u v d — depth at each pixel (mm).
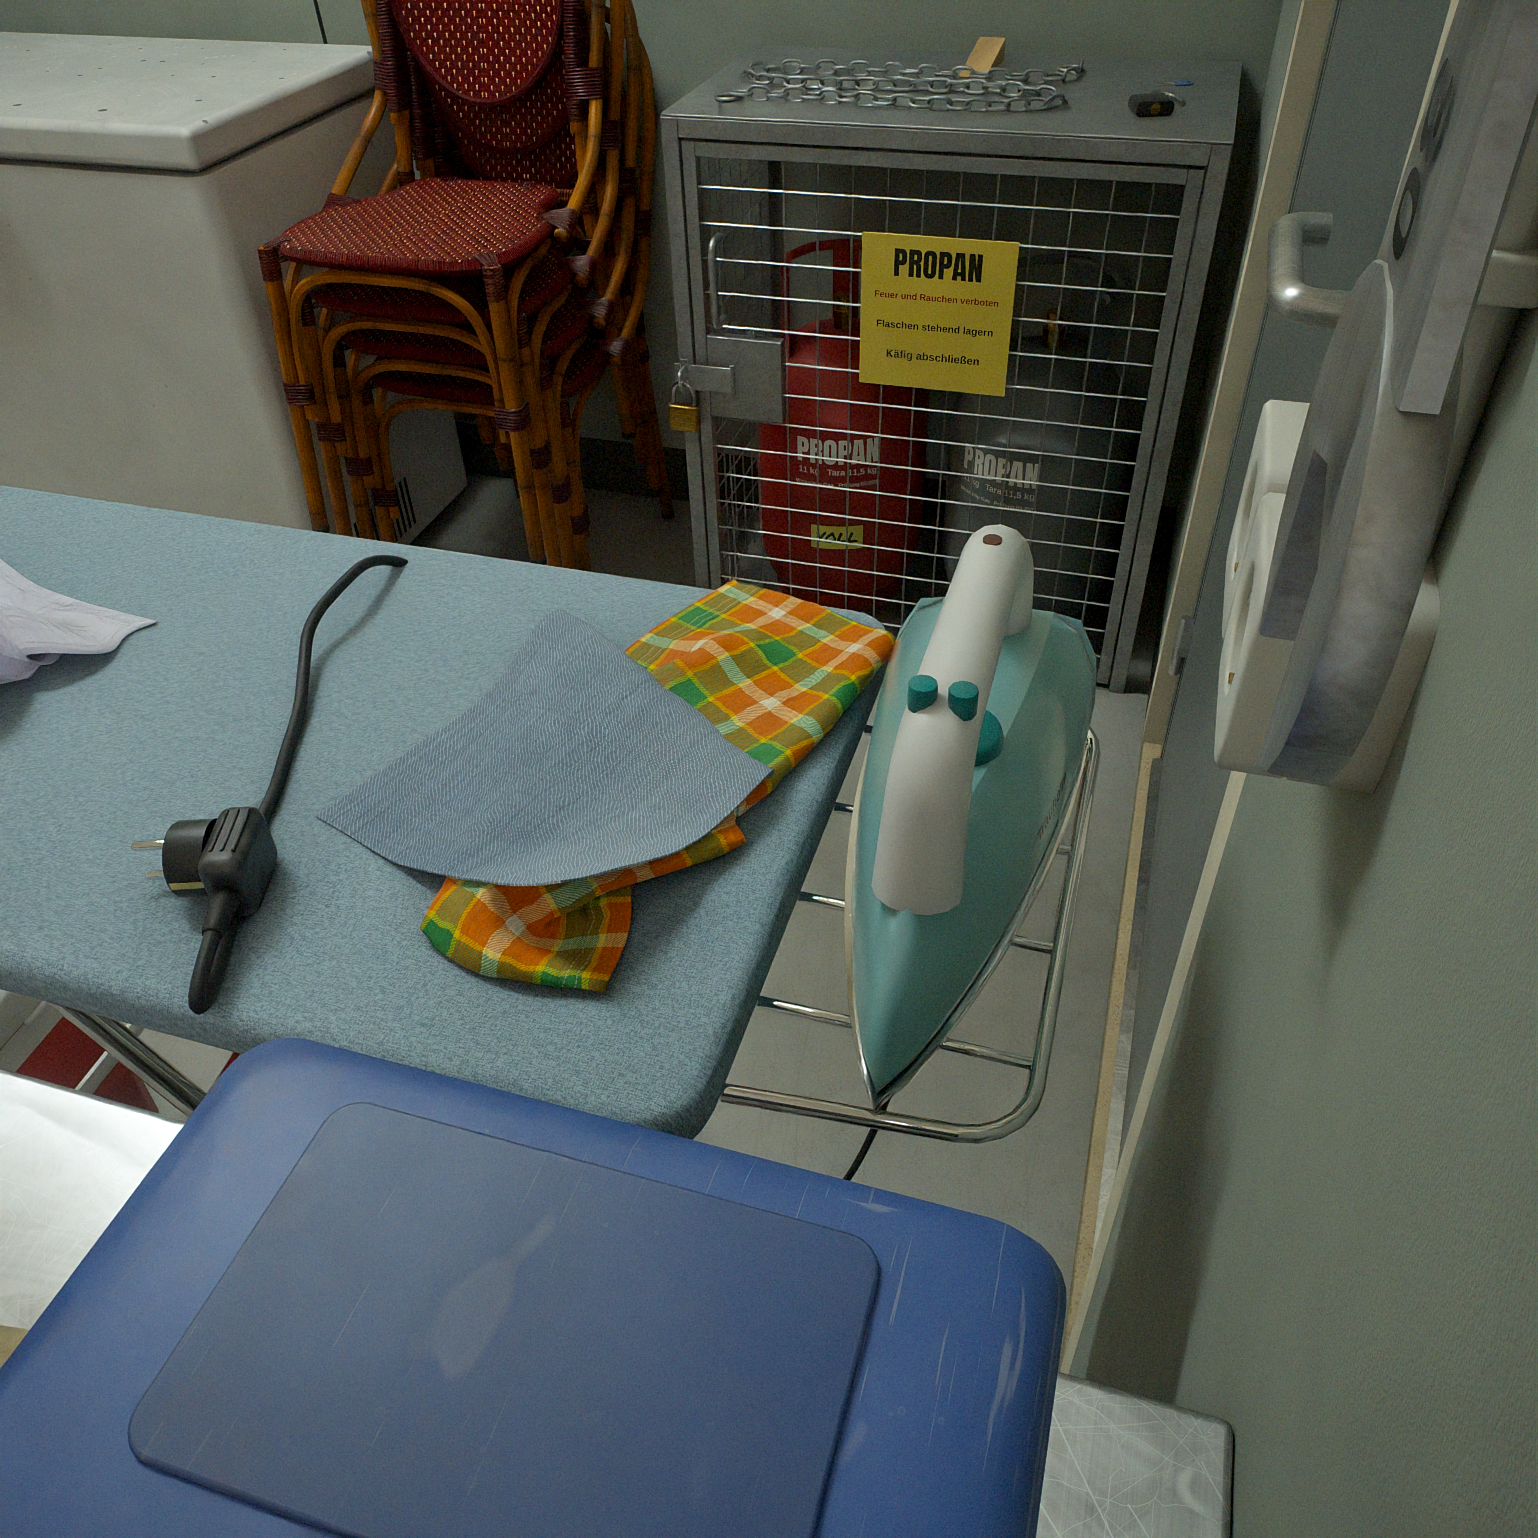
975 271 1741
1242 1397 399
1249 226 1603
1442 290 118
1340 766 144
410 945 563
